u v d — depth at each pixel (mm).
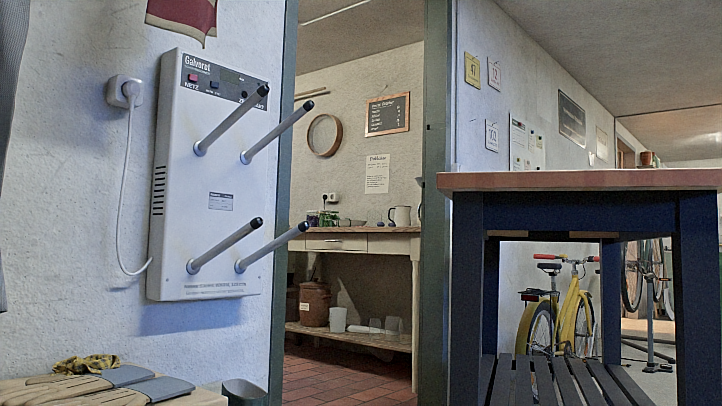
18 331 971
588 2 2791
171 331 1229
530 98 3222
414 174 3343
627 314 5789
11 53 880
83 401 783
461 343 1133
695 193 1016
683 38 3197
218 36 1367
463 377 1124
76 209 1066
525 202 1122
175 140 1171
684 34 3138
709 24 2985
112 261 1122
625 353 3694
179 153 1178
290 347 3620
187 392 910
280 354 1488
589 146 4310
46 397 795
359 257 3582
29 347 985
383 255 3448
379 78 3610
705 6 2771
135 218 1168
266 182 1388
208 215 1234
